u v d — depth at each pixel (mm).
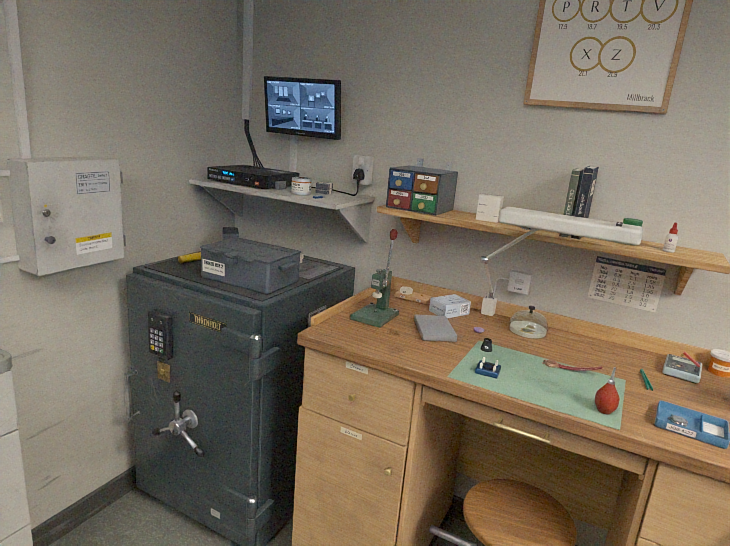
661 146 1596
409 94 1937
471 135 1861
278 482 1983
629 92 1595
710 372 1585
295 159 2224
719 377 1556
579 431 1260
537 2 1672
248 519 1837
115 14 1746
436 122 1911
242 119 2324
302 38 2097
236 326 1694
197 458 1936
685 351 1653
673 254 1501
